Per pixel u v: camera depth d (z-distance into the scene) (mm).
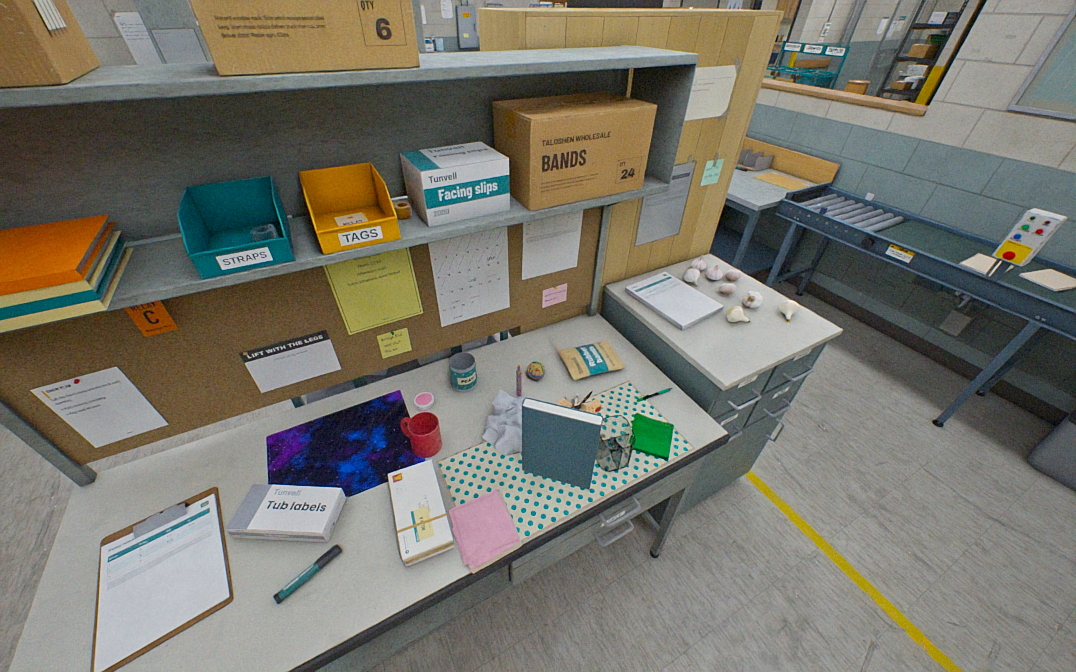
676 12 1132
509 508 1016
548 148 906
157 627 814
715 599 1617
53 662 774
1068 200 2040
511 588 1638
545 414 927
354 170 924
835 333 1398
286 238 749
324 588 876
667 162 1111
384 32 659
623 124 962
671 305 1479
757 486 1995
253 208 873
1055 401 2276
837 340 2862
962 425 2298
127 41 2689
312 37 624
